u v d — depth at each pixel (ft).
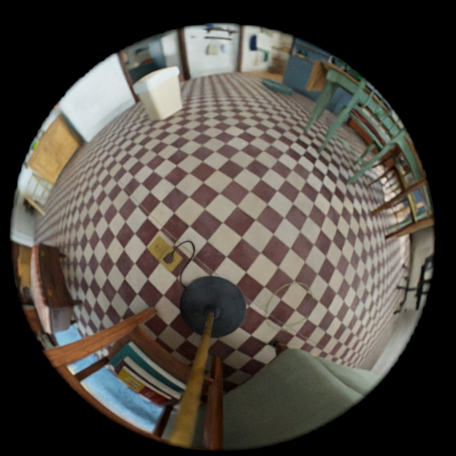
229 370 1.373
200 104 2.612
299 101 3.082
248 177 1.993
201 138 2.203
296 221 1.849
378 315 1.351
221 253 1.751
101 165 2.178
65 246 1.729
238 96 2.794
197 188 1.948
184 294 1.588
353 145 2.590
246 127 2.303
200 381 0.356
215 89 3.001
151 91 1.402
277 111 2.590
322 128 2.568
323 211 1.895
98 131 2.715
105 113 2.282
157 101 1.781
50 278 0.823
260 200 1.909
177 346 1.463
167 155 2.112
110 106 2.180
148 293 1.626
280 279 1.680
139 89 1.247
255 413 0.373
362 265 1.686
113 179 2.041
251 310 1.597
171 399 0.595
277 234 1.806
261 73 4.776
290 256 1.744
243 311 1.544
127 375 0.608
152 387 0.622
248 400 0.599
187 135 2.235
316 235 1.807
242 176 1.995
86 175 2.152
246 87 3.143
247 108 2.550
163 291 1.639
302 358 0.765
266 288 1.659
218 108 2.524
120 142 2.334
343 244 1.778
